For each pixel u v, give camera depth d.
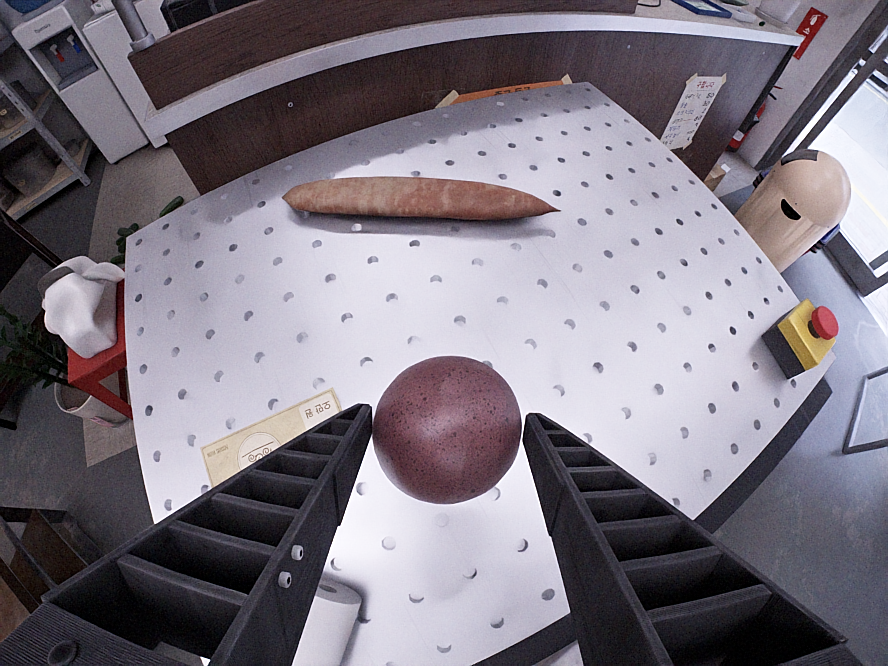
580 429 0.331
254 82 0.404
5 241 0.812
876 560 0.786
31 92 1.308
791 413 0.325
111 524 0.934
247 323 0.380
